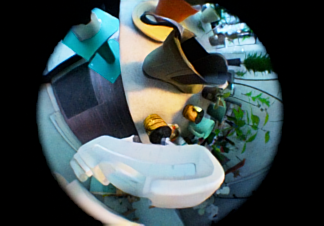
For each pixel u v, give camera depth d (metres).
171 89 0.248
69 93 0.319
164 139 0.127
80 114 0.521
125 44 0.109
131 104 0.205
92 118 0.653
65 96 0.281
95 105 0.625
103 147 0.062
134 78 0.175
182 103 0.305
